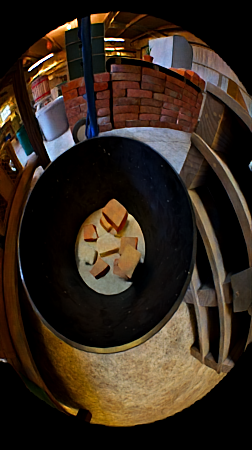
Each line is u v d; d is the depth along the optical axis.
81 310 0.160
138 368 0.198
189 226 0.144
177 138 0.790
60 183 0.249
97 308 0.189
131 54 1.928
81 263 0.326
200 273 0.241
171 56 0.318
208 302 0.162
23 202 0.322
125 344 0.079
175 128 0.876
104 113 0.656
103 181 0.332
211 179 0.217
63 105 0.679
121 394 0.122
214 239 0.169
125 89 0.534
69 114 0.561
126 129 0.802
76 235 0.366
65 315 0.120
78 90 0.444
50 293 0.140
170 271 0.155
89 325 0.121
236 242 0.158
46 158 0.518
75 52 0.195
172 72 0.402
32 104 2.004
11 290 0.170
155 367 0.191
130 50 1.657
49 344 0.213
